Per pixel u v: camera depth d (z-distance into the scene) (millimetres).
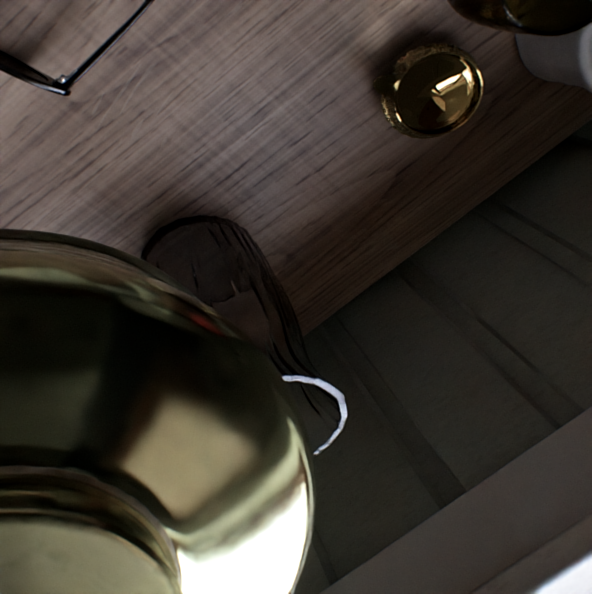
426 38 439
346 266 521
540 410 403
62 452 68
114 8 379
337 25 418
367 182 485
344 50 428
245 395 83
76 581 59
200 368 80
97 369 73
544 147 512
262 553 83
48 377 70
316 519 455
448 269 531
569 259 472
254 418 83
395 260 531
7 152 405
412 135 452
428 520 387
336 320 586
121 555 60
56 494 62
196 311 86
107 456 70
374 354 518
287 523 86
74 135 410
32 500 60
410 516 405
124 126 415
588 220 477
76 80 361
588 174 507
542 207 514
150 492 71
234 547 79
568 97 494
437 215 518
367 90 447
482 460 401
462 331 488
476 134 489
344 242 508
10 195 419
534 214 514
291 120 443
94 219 443
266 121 439
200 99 419
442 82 444
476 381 442
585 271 457
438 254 551
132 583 60
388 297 553
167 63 402
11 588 57
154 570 61
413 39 437
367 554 405
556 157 542
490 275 499
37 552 57
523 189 541
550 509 349
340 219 496
